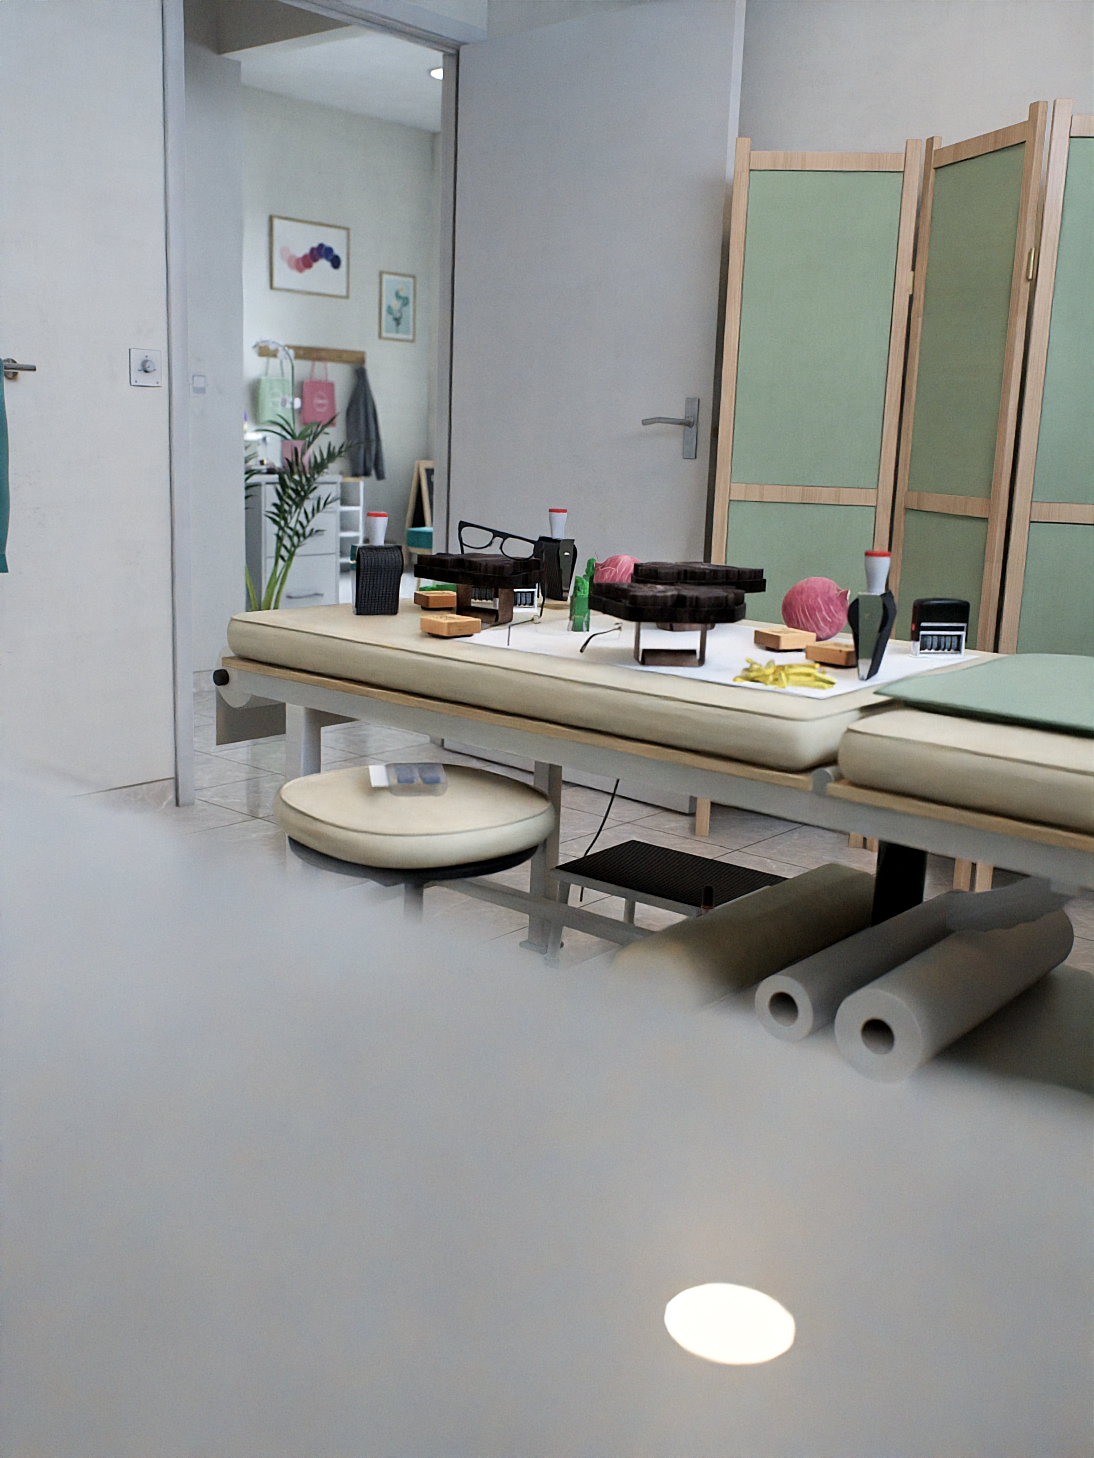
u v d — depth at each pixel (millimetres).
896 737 1521
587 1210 168
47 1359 138
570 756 1841
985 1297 154
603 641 2065
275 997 227
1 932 251
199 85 4810
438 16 3908
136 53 3260
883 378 3307
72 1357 139
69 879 280
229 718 2466
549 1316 148
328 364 9452
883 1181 177
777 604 3444
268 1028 215
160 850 301
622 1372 140
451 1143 183
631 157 3625
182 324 3443
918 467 3259
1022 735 1514
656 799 3827
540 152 3838
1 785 349
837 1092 201
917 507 3256
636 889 2513
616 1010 227
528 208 3894
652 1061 209
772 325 3319
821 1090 202
